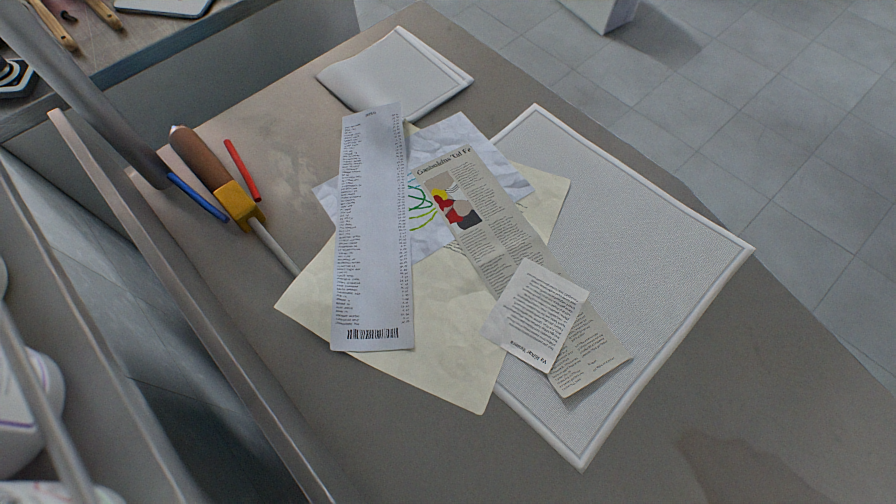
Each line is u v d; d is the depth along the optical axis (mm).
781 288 458
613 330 439
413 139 549
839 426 398
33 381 155
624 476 381
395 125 539
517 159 537
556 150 543
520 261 473
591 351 429
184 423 489
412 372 422
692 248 480
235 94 801
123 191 427
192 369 641
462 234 489
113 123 435
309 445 341
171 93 722
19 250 237
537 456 389
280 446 302
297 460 298
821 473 381
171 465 195
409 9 669
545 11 2088
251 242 489
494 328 440
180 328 737
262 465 609
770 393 411
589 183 520
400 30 635
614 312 448
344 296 447
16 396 176
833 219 1557
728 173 1652
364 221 497
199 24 682
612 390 413
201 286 427
